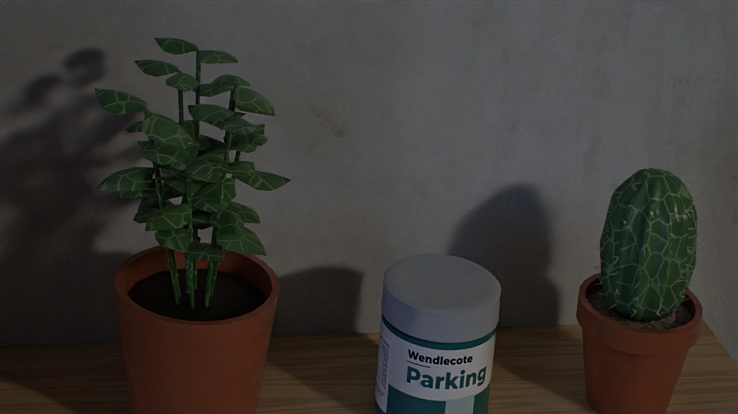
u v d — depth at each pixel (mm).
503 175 1247
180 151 1032
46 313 1207
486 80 1216
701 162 1281
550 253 1281
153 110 1168
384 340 1140
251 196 1209
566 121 1242
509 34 1206
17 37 1128
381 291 1260
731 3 1236
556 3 1205
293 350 1236
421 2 1183
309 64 1181
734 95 1265
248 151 1066
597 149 1256
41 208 1177
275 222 1220
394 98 1205
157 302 1097
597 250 1289
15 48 1130
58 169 1169
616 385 1171
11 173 1162
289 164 1206
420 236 1251
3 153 1156
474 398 1139
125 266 1111
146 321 1060
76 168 1172
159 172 1072
